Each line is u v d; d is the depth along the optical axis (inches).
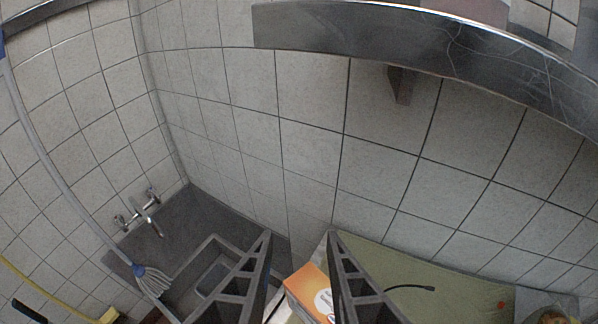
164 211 36.80
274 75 17.16
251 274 2.81
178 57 22.29
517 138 9.51
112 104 23.66
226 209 37.34
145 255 33.83
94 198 23.63
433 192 15.16
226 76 20.14
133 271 29.66
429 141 13.39
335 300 2.83
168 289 38.88
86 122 20.64
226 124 24.06
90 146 21.94
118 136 25.84
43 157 14.24
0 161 9.17
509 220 12.08
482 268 15.76
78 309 19.29
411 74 11.54
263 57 16.69
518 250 12.43
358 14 3.64
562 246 9.04
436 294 15.87
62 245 18.36
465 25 2.70
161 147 33.62
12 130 10.54
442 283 16.65
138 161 30.19
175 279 40.60
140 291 33.32
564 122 2.17
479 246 14.88
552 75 2.02
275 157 22.67
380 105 14.04
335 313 2.72
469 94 10.35
